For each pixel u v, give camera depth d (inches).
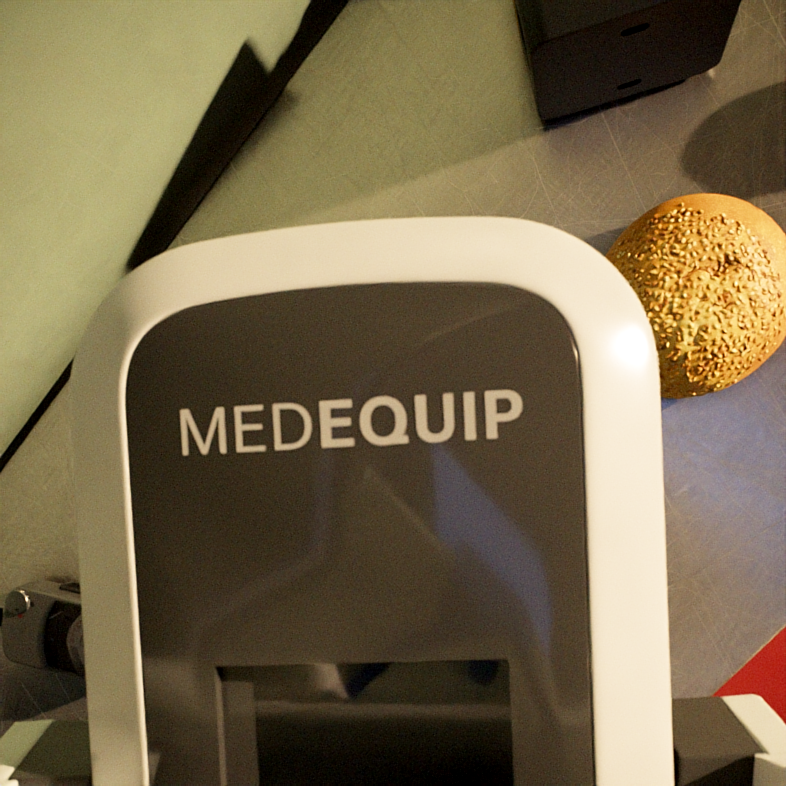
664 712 3.61
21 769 4.01
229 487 3.63
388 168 14.49
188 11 11.99
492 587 3.52
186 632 3.68
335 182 14.70
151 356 3.64
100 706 3.85
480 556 3.52
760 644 14.13
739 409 13.79
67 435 16.27
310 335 3.56
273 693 3.72
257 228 15.07
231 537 3.64
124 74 11.90
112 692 3.80
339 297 3.54
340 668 3.69
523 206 14.12
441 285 3.49
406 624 3.57
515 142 14.03
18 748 4.19
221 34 12.90
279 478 3.60
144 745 3.72
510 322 3.47
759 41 13.14
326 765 3.71
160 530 3.67
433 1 14.04
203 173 15.22
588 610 3.50
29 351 14.97
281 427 3.59
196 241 15.32
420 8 14.09
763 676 45.50
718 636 14.26
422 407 3.52
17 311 13.87
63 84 11.16
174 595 3.68
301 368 3.57
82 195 13.06
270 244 3.68
